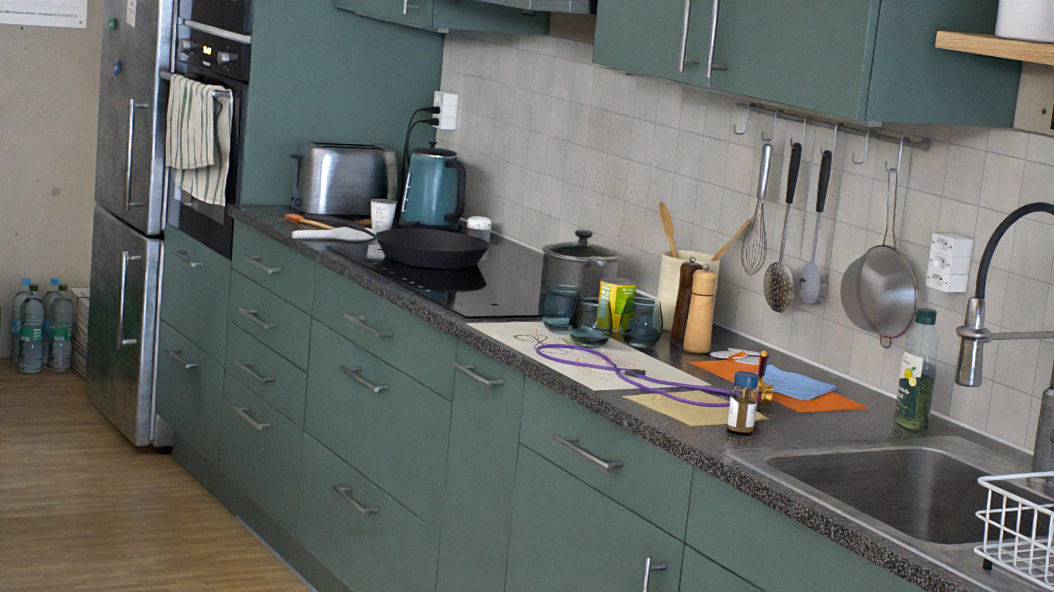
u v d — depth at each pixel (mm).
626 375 3503
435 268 4359
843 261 3668
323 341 4500
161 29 5459
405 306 4033
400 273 4258
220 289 5157
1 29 6510
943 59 3151
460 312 3897
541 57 4739
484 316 3886
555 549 3500
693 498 3086
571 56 4604
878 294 3422
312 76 5072
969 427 3351
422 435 4011
